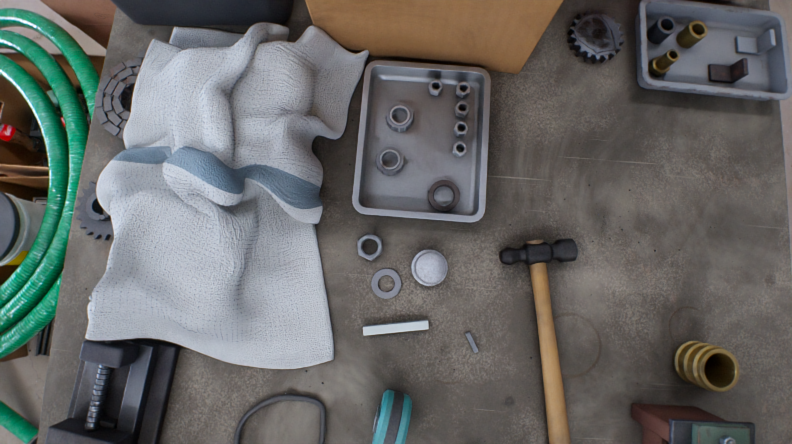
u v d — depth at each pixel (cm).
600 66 60.8
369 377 54.7
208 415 54.2
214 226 50.1
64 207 95.9
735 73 58.5
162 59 58.4
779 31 58.2
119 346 49.5
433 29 52.2
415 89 60.1
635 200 57.8
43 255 96.3
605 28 60.0
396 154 57.2
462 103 57.8
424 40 55.0
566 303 55.9
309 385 54.7
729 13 58.9
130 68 59.4
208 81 49.2
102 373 49.2
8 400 130.9
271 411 54.2
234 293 51.8
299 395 54.0
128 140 57.0
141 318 50.4
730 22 60.6
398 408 47.8
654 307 55.7
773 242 56.8
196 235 51.3
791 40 147.0
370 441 53.6
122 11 59.3
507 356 55.0
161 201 50.9
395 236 57.4
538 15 46.5
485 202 55.0
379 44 57.6
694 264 56.4
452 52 57.1
